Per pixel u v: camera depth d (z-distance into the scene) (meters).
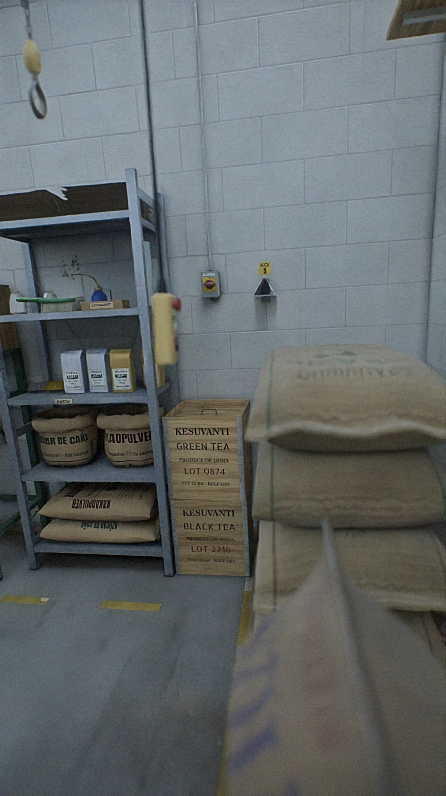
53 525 2.134
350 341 2.061
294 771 0.487
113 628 1.729
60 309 1.818
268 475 1.167
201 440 1.881
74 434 2.059
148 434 2.020
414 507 1.086
